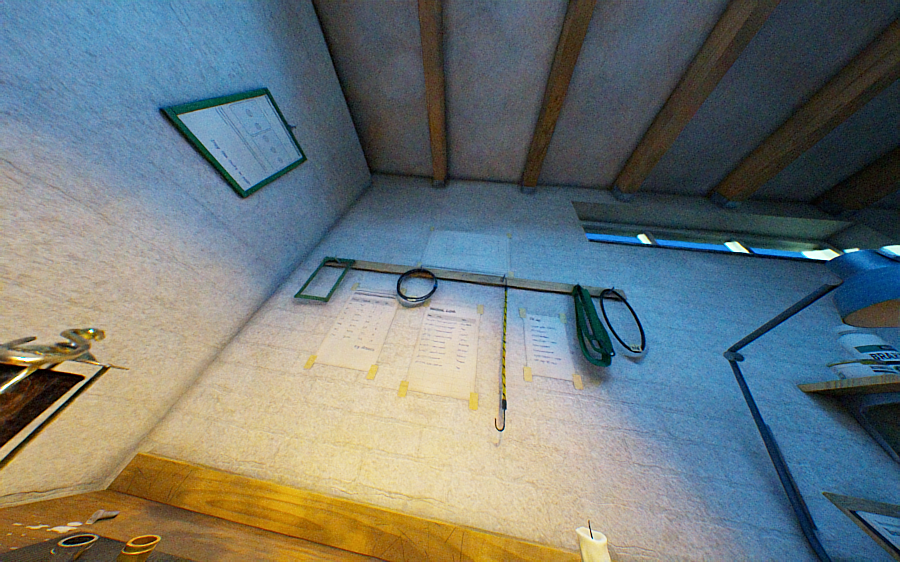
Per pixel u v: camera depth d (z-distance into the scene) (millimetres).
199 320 581
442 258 915
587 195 1299
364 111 1208
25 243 346
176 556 297
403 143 1318
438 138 1133
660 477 458
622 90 982
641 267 885
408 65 1022
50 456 388
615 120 1073
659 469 467
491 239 1004
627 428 516
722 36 770
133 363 473
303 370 605
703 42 838
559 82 889
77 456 416
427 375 595
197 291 569
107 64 401
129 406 474
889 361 524
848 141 1007
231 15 576
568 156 1239
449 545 384
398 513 410
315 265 887
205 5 523
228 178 600
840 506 373
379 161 1436
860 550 393
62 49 358
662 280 837
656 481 454
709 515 422
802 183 1173
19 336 349
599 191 1334
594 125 1103
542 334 679
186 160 521
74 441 410
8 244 333
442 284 820
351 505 417
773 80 890
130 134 435
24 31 328
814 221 1142
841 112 837
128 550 261
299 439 500
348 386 577
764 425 470
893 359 523
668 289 807
